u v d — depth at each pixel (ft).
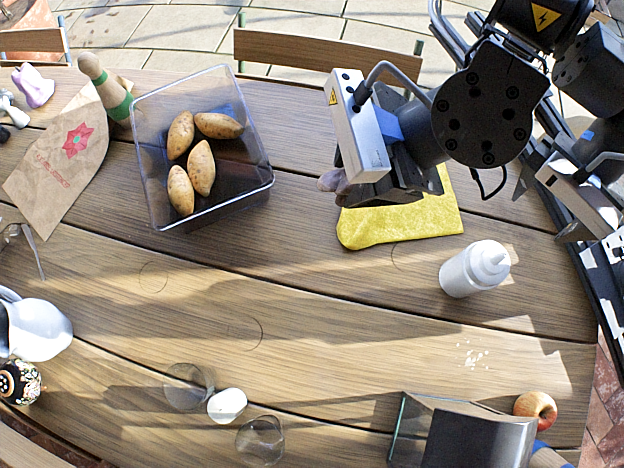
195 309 1.924
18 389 1.473
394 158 0.922
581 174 0.837
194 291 1.956
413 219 2.083
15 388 1.469
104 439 1.657
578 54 0.780
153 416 1.722
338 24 5.932
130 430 1.687
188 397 1.766
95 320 1.884
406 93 2.425
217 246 2.041
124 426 1.692
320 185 1.226
